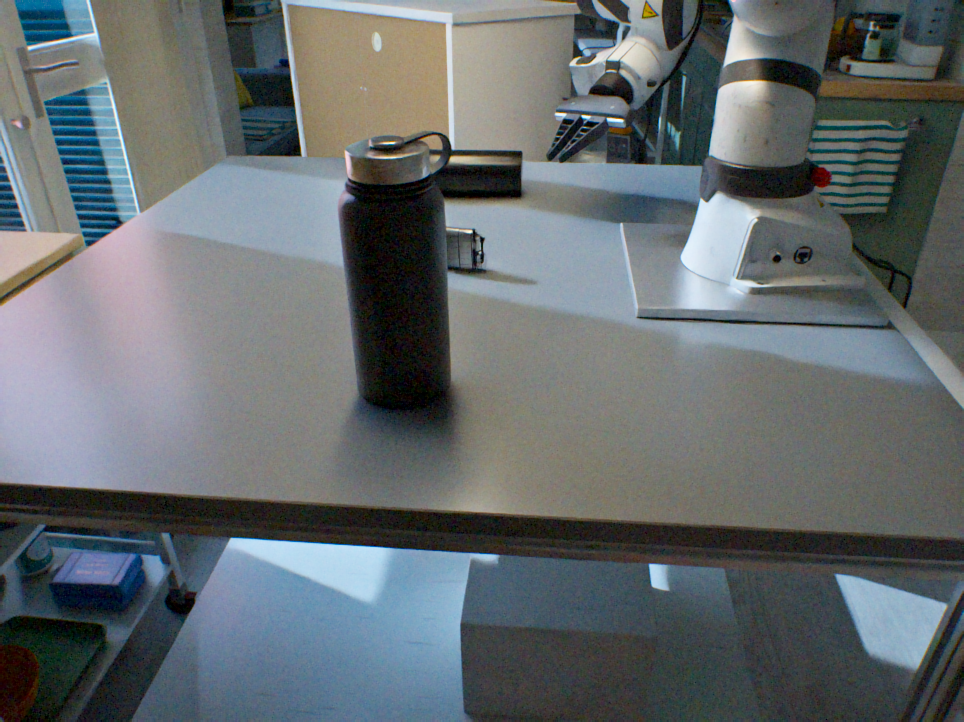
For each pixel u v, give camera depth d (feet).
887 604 5.146
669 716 3.615
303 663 3.878
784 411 2.179
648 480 1.902
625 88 3.350
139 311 2.754
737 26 2.702
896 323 2.698
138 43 6.846
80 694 3.962
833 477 1.912
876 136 6.964
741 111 2.618
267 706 3.657
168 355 2.465
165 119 7.360
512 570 3.568
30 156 5.603
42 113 5.688
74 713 3.863
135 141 6.915
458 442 2.044
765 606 5.138
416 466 1.952
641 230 3.391
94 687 4.019
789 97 2.554
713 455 1.994
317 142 7.138
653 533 1.780
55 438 2.055
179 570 4.907
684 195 3.994
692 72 11.386
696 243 2.956
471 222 3.610
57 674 4.055
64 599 4.446
